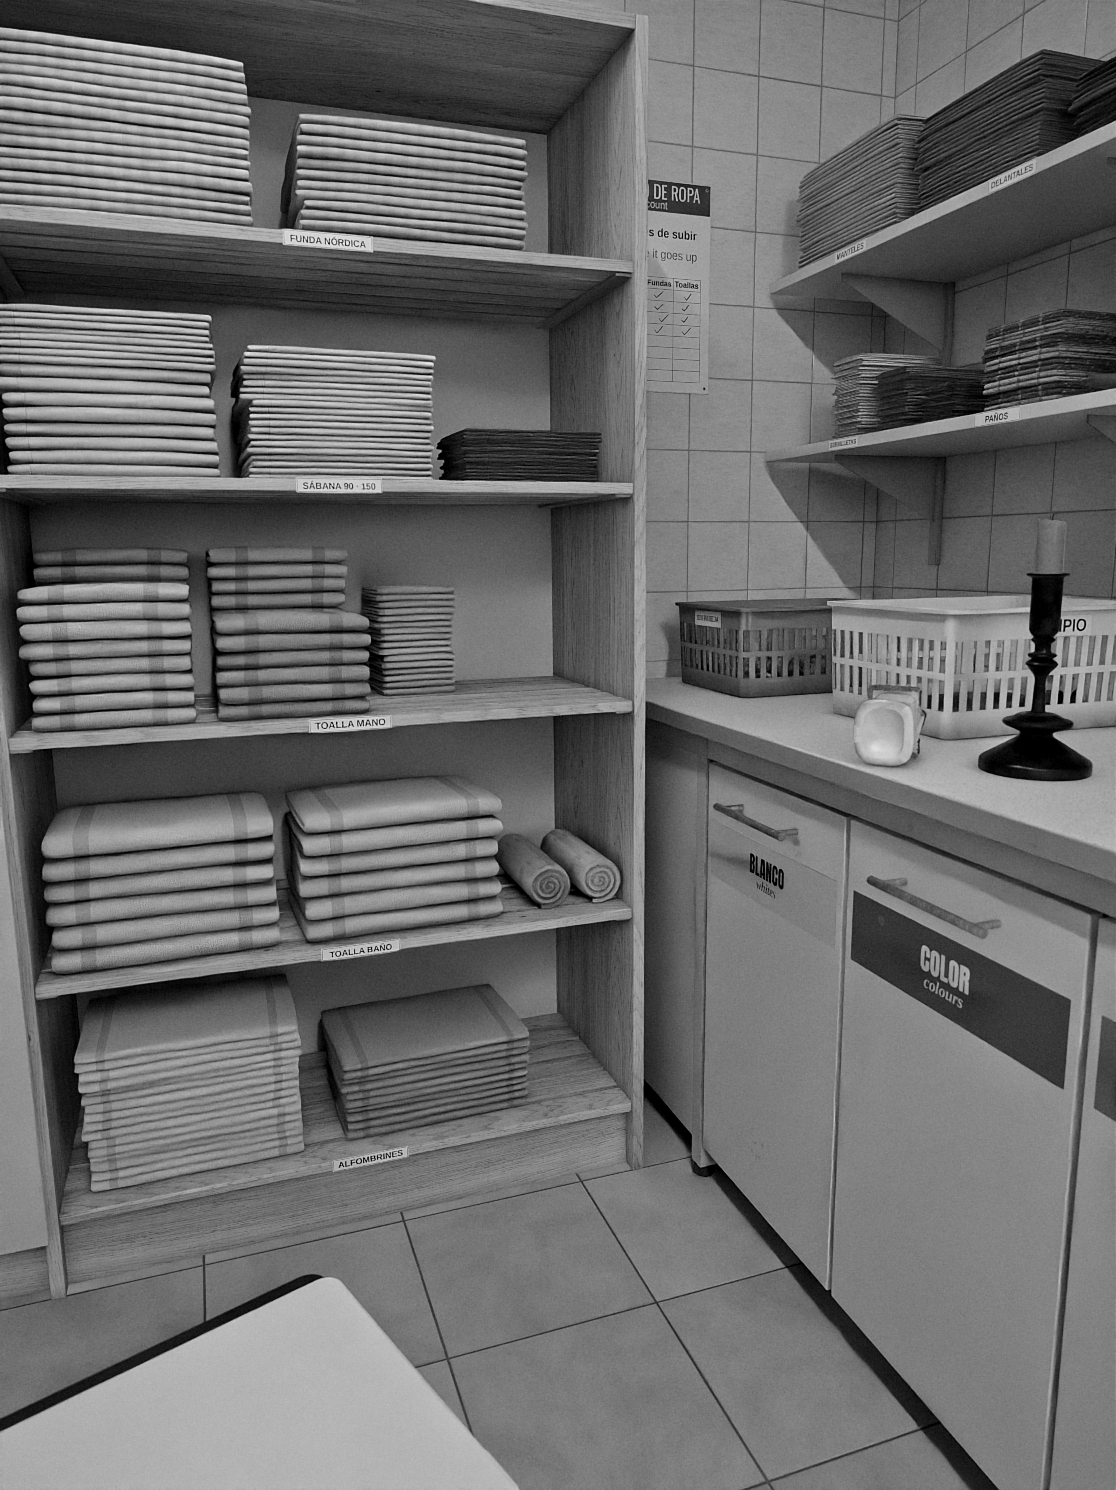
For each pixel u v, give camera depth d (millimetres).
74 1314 1590
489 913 1800
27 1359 1501
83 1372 1476
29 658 1495
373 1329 983
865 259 1947
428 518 2043
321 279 1685
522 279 1698
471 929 1760
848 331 2314
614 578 1829
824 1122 1502
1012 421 1585
